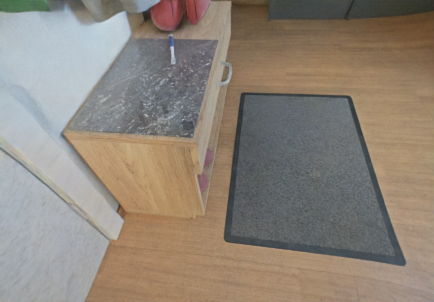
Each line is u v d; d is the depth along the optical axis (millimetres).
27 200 555
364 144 1115
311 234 876
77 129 621
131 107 664
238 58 1627
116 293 799
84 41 693
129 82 736
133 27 957
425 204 932
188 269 831
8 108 482
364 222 893
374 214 909
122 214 945
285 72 1499
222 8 1032
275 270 814
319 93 1358
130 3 606
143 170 708
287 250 851
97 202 775
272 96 1358
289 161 1077
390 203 939
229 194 992
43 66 568
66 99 641
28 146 525
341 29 1781
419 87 1339
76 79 672
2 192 503
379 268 805
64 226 669
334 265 815
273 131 1194
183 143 587
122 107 665
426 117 1202
